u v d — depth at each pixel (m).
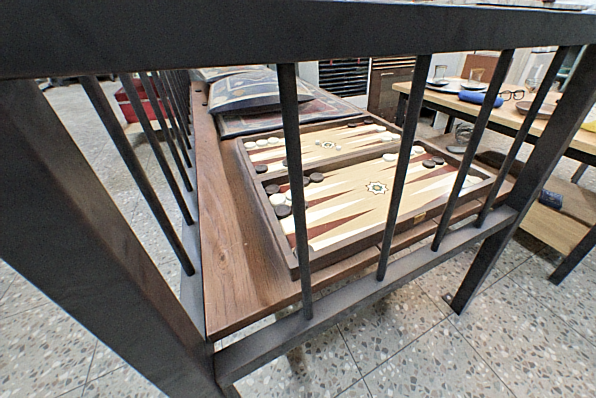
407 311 0.703
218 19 0.103
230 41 0.108
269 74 0.878
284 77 0.137
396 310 0.706
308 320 0.295
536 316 0.694
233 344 0.273
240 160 0.572
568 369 0.588
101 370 0.579
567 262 0.731
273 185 0.458
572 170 1.394
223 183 0.490
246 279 0.308
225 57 0.111
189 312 0.293
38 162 0.096
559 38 0.235
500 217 0.456
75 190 0.112
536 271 0.821
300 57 0.126
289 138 0.158
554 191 0.986
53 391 0.546
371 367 0.588
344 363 0.595
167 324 0.173
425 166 0.532
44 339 0.634
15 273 0.799
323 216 0.397
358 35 0.136
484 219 0.418
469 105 0.874
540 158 0.416
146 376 0.187
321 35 0.126
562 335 0.652
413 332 0.656
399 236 0.372
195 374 0.217
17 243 0.105
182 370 0.205
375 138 0.668
